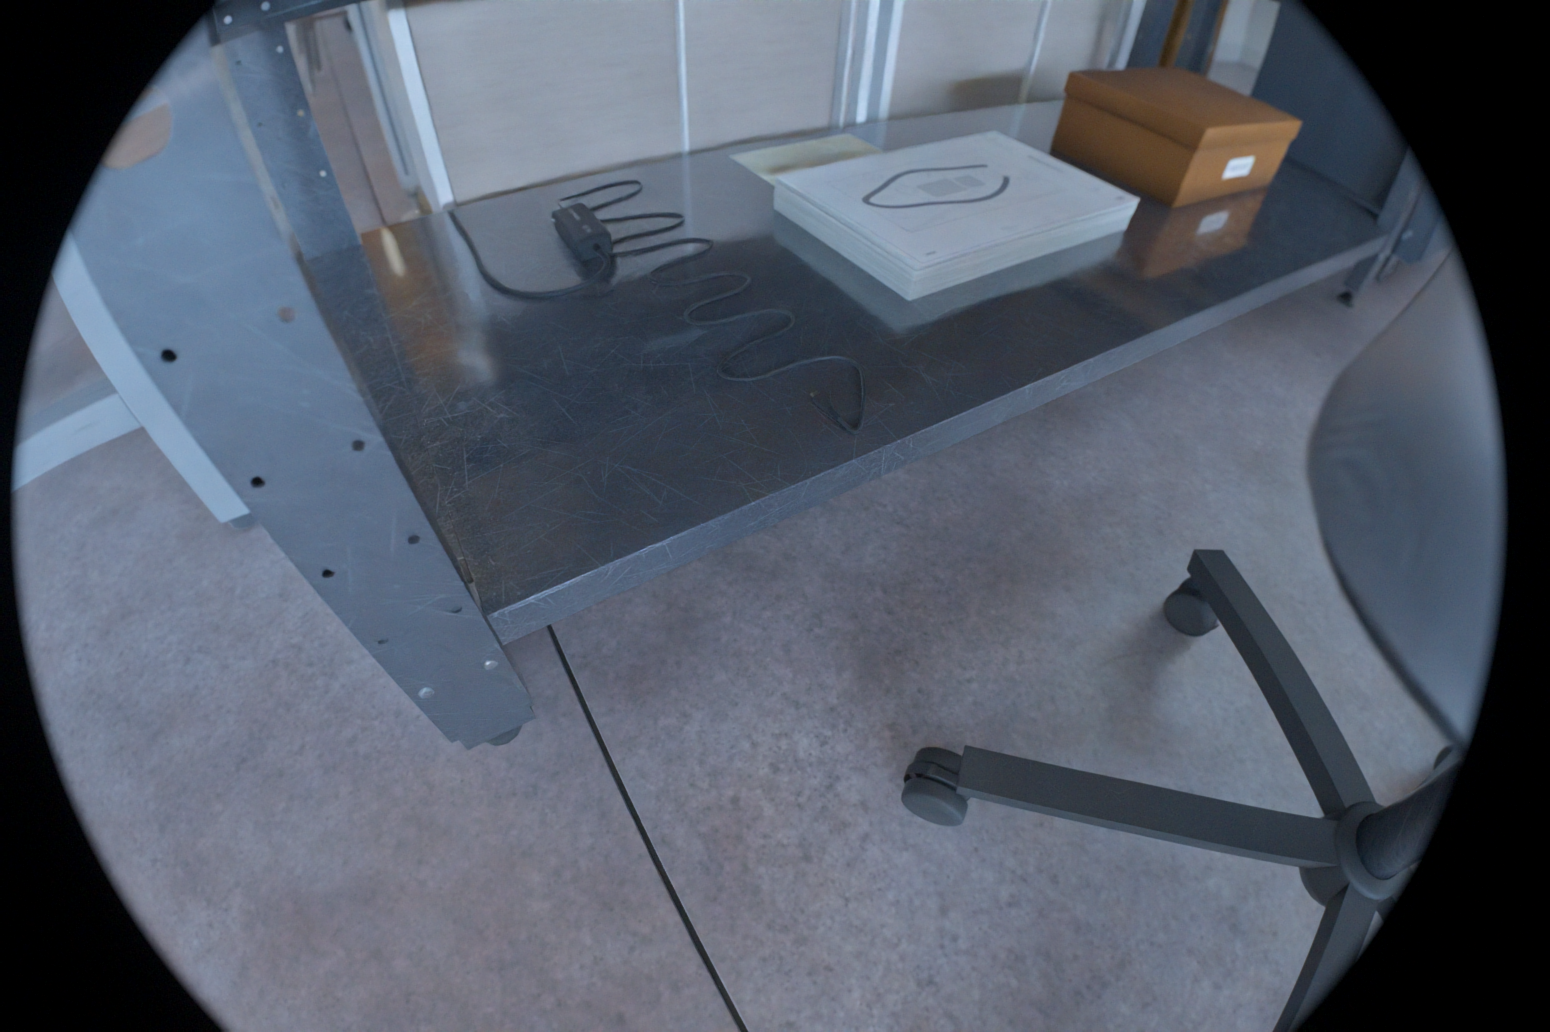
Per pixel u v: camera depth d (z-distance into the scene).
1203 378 0.960
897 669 0.629
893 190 0.816
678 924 0.480
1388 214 0.993
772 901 0.493
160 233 0.201
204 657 0.607
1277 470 0.831
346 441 0.300
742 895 0.496
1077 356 0.666
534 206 0.865
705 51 1.005
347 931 0.460
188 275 0.216
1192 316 0.736
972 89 1.301
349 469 0.311
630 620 0.657
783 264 0.770
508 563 0.475
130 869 0.462
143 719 0.557
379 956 0.450
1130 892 0.496
